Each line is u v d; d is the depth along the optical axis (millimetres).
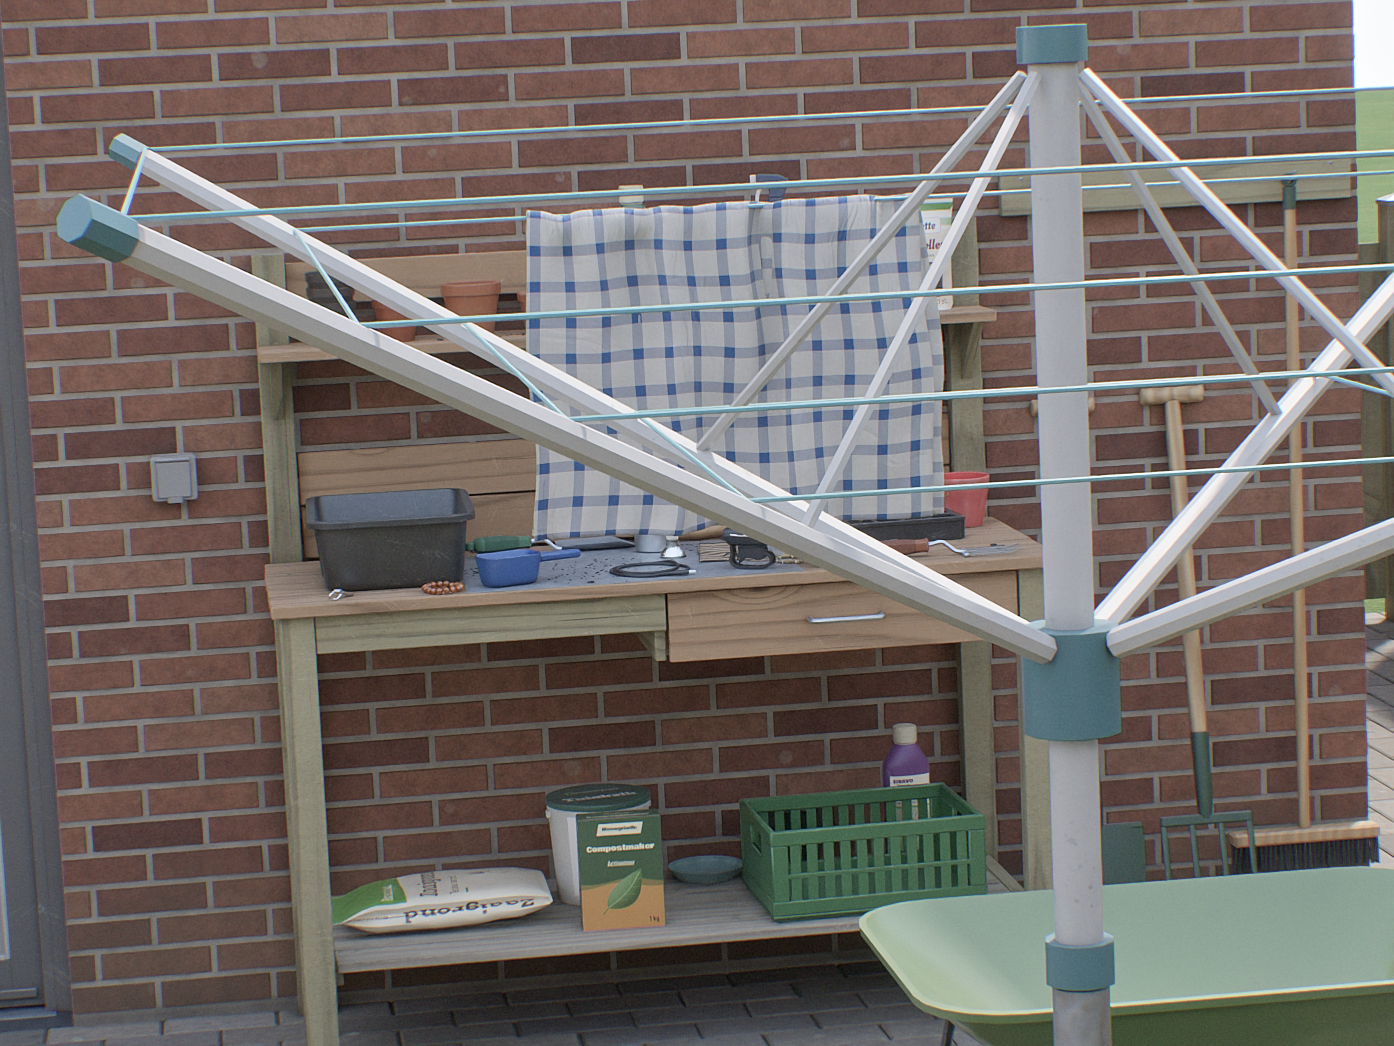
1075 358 2897
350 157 6598
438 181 6628
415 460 6651
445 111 6610
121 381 6593
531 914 6511
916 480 3528
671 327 3458
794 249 3473
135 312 6580
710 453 3146
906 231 3496
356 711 6740
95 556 6630
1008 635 2848
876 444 3512
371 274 3355
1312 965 5021
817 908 6367
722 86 6679
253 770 6726
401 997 6832
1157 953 5002
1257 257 2788
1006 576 6290
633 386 3479
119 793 6695
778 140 6709
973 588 6284
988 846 6888
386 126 6598
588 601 6190
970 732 6852
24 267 6542
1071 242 2883
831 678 6863
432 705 6759
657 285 3459
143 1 6506
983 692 6844
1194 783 6998
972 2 6724
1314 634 6997
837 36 6697
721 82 6678
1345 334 2752
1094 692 2916
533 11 6609
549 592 6154
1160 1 6777
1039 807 6353
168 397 6609
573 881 6554
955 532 6511
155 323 6591
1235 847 6937
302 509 6633
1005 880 6676
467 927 6437
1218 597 2845
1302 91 3682
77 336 6570
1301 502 6868
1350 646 7007
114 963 6739
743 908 6483
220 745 6715
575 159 6657
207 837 6735
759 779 6872
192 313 6594
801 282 3476
